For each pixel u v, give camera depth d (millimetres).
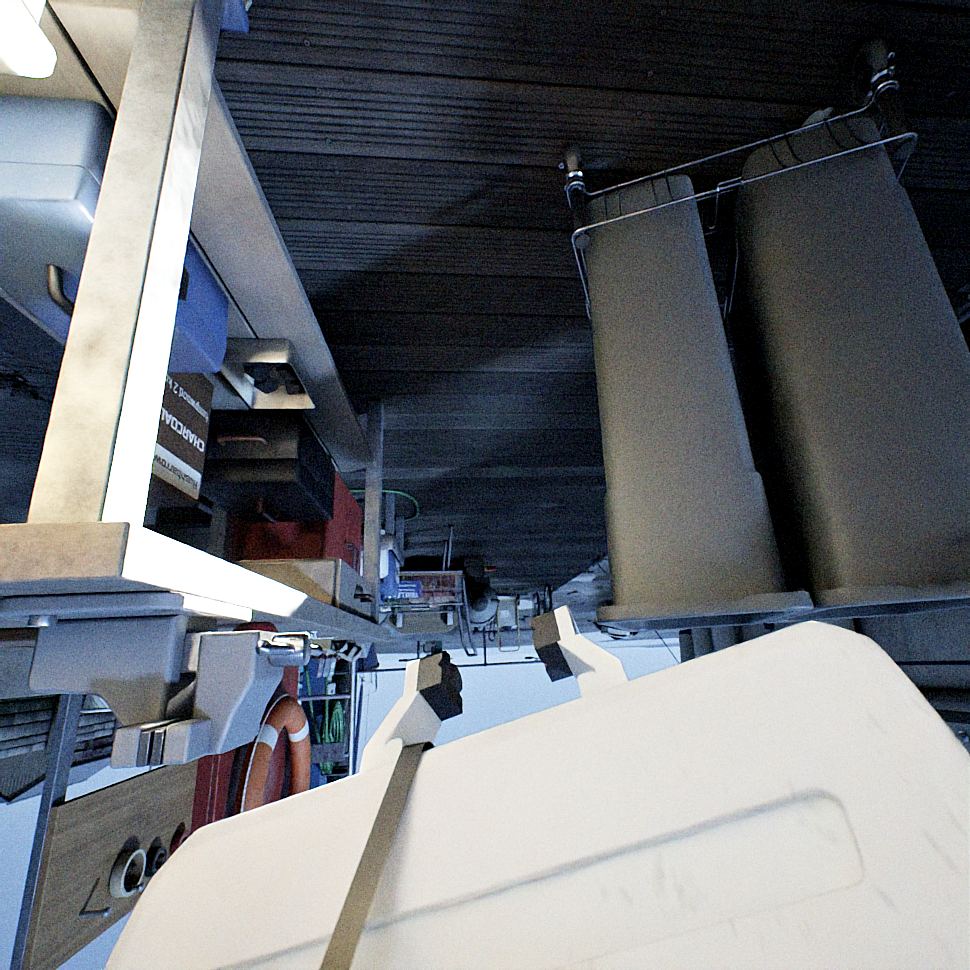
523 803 116
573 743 123
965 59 837
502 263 1219
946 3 761
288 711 1931
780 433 792
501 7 738
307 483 1328
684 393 756
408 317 1394
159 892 131
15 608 369
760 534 675
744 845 96
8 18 303
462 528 3709
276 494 1333
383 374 1665
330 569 1117
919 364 666
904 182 1060
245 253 822
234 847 136
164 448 988
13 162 552
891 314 695
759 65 830
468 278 1263
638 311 819
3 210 557
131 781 1205
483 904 104
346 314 1369
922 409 649
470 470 2565
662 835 100
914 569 604
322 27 750
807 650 119
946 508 611
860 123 794
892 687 106
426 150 940
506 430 2130
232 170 684
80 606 374
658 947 86
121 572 333
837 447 673
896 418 655
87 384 391
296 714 2030
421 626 4417
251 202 732
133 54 489
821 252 751
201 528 4003
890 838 86
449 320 1416
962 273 1338
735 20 768
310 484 1355
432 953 101
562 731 127
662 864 98
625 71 828
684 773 108
